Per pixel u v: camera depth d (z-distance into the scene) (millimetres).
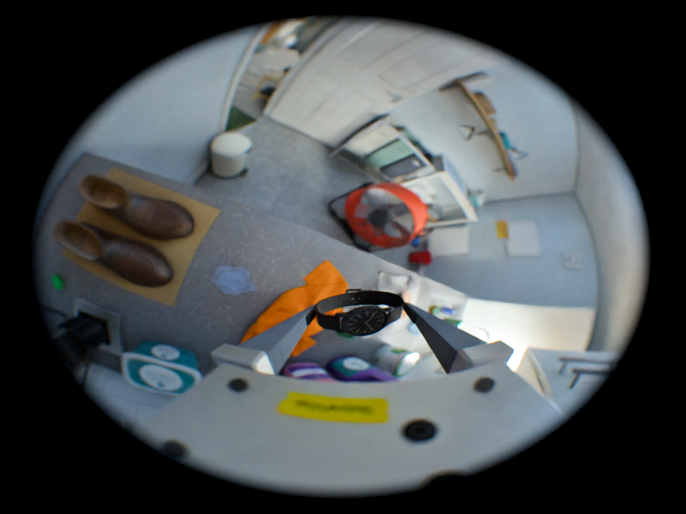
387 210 1146
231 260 310
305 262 409
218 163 771
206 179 899
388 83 566
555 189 903
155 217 184
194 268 264
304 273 407
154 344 173
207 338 261
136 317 172
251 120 992
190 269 259
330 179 1536
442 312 920
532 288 1087
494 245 1627
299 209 1355
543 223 1122
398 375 456
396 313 128
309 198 1407
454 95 548
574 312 456
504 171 1162
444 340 63
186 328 238
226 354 50
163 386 117
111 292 142
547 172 789
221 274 297
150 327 188
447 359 55
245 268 327
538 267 1097
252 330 307
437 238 2274
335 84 643
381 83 577
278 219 370
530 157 775
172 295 229
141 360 112
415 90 577
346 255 483
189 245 256
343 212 1621
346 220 1595
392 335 619
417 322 106
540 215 1161
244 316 318
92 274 112
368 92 699
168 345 200
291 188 1306
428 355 880
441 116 842
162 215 193
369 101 804
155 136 236
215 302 284
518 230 1393
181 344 222
